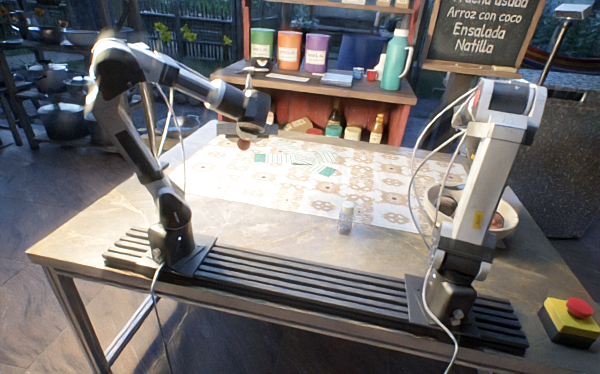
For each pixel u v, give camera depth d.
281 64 1.857
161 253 0.660
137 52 0.479
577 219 2.013
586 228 2.271
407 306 0.651
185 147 1.271
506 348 0.601
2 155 2.539
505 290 0.738
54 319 1.358
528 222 0.991
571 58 3.403
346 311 0.640
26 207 1.996
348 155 1.321
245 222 0.884
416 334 0.621
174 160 1.168
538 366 0.591
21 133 2.915
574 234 2.079
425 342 0.618
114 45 0.456
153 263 0.680
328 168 1.198
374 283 0.690
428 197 0.952
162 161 1.154
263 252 0.743
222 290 0.677
